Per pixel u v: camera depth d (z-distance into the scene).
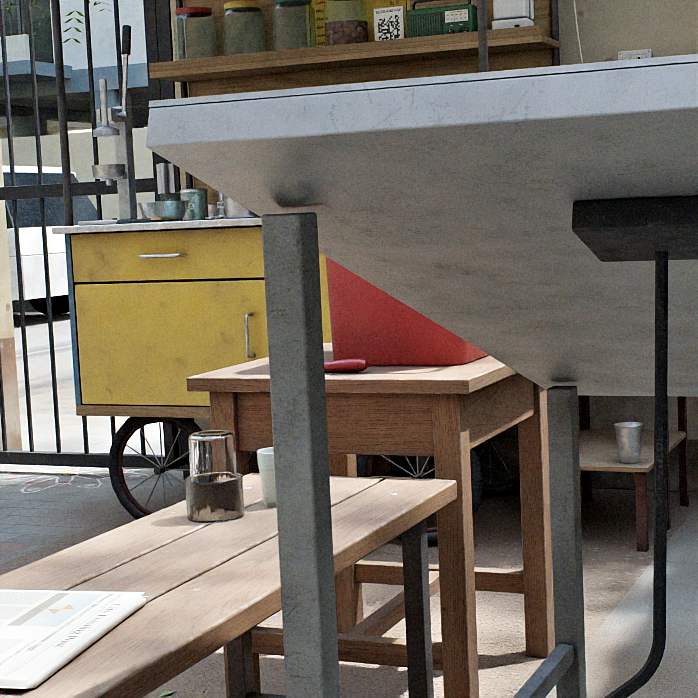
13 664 1.273
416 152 0.982
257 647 2.360
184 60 4.191
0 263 5.238
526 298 1.425
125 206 3.927
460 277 1.353
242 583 1.565
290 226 1.117
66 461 4.802
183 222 3.647
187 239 3.682
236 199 1.136
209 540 1.782
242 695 2.140
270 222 1.123
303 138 0.970
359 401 2.238
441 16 3.933
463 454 2.177
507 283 1.364
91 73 4.609
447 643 2.210
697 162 0.960
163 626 1.413
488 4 4.000
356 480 2.136
